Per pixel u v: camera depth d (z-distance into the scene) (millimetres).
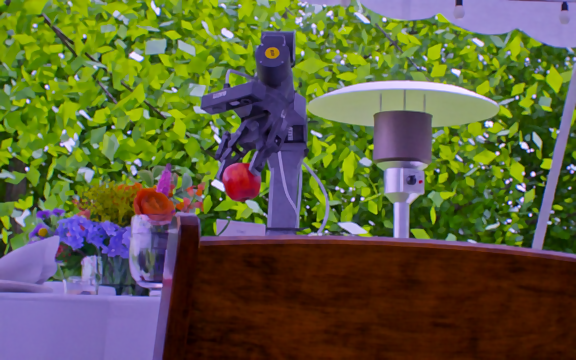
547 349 1545
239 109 2759
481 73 35854
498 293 1505
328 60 33499
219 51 38759
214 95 2763
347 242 1456
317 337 1480
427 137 7024
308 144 32750
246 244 1445
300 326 1475
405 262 1470
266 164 33746
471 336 1512
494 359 1528
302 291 1464
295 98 3064
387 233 40458
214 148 33790
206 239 1449
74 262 2816
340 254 1457
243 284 1457
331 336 1482
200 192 2689
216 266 1451
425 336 1500
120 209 2733
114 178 33094
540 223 6971
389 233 40435
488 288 1500
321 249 1453
